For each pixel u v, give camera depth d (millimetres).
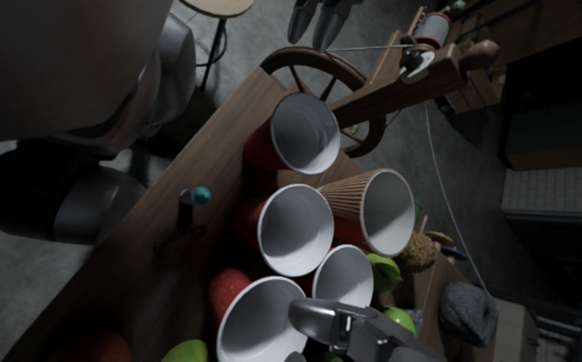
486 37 1837
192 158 269
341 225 279
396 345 132
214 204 277
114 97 115
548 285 3272
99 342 185
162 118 516
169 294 244
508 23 1784
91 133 203
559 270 3031
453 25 1859
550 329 1846
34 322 193
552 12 1625
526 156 2559
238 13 645
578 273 2886
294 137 291
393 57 610
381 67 578
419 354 110
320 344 335
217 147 285
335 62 594
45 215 223
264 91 327
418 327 425
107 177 264
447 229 1994
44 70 56
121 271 225
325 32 203
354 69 601
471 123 2466
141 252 235
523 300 1679
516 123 2778
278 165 238
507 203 2635
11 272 683
